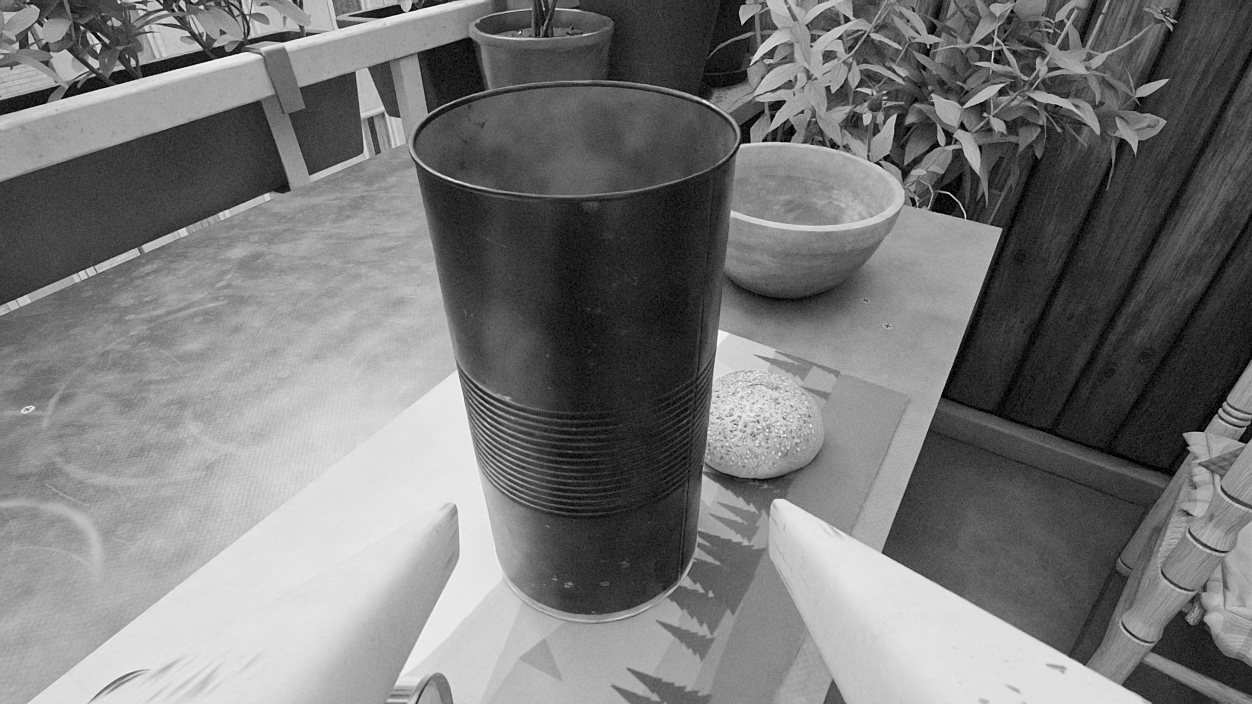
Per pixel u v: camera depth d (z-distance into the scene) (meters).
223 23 0.672
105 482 0.354
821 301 0.498
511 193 0.167
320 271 0.527
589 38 0.781
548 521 0.250
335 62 0.715
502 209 0.171
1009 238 1.225
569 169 0.263
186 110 0.604
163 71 0.740
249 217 0.601
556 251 0.176
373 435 0.382
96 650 0.278
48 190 0.579
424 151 0.209
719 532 0.331
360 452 0.371
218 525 0.333
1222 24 0.908
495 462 0.246
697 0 0.863
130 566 0.313
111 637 0.285
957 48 0.927
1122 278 1.155
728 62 1.107
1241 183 0.993
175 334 0.460
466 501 0.345
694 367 0.223
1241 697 0.729
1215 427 0.980
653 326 0.199
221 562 0.314
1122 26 0.969
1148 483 1.301
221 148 0.698
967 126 0.861
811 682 0.274
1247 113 0.946
